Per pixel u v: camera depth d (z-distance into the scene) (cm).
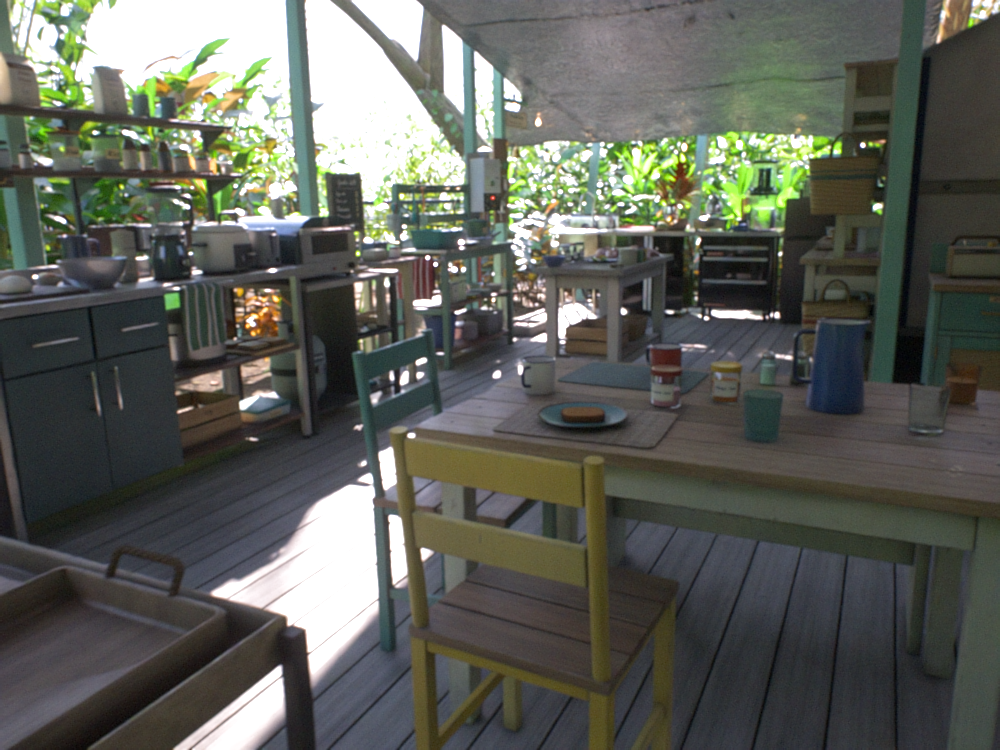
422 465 131.7
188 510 317.1
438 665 209.0
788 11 530.0
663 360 204.9
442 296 553.5
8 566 99.9
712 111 747.4
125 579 89.8
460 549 133.3
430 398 232.9
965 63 344.0
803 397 187.5
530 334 690.9
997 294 298.2
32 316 268.9
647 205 994.0
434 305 564.9
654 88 690.1
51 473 279.6
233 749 178.5
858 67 361.8
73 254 320.1
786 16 537.4
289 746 81.5
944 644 197.3
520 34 607.7
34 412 272.1
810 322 377.8
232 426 372.3
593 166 910.7
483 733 182.1
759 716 186.9
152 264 333.6
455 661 182.9
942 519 131.5
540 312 819.4
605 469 157.0
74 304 281.7
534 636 140.2
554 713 188.7
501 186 715.8
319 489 337.3
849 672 202.5
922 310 371.4
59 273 334.9
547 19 573.8
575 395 193.5
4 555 99.9
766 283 729.9
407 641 220.5
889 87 435.7
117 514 314.6
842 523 138.8
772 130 780.9
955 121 349.9
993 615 130.2
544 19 574.7
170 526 301.8
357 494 330.8
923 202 361.8
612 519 253.0
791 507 142.2
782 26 553.6
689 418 172.0
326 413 456.8
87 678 75.0
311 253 404.0
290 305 446.3
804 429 162.5
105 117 330.1
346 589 250.5
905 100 339.1
